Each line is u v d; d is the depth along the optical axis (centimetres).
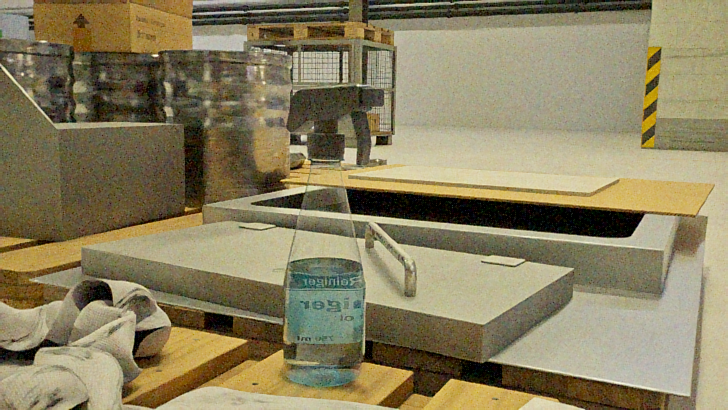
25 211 128.4
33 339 66.4
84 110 186.6
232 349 74.1
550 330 81.0
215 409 58.9
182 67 166.5
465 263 96.3
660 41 715.4
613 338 78.7
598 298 95.2
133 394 61.9
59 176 125.3
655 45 717.7
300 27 655.1
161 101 174.6
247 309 86.1
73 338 65.4
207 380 70.7
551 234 107.2
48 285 97.5
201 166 168.2
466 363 74.8
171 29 201.8
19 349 67.0
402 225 113.3
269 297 84.1
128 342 62.7
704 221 163.6
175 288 92.5
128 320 64.2
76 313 66.2
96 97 185.3
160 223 147.8
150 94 189.4
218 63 164.6
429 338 73.0
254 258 96.7
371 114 686.0
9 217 129.6
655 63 718.9
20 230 129.3
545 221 155.6
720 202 314.9
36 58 151.2
